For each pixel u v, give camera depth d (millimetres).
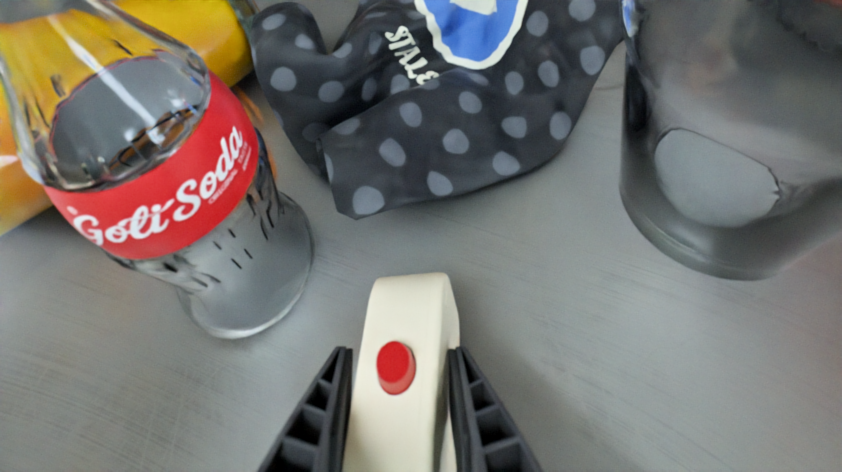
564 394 177
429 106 237
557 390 178
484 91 254
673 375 178
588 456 168
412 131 225
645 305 191
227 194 151
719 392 175
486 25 279
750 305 189
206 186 144
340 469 132
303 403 133
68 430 196
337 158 202
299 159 254
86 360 207
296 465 120
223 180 148
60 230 247
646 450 168
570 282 199
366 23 255
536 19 242
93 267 231
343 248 220
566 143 240
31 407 203
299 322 203
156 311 214
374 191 198
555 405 175
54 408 201
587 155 235
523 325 191
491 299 199
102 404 197
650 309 190
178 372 198
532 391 178
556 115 231
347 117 255
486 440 129
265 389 190
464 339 191
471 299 199
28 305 226
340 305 205
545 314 193
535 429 172
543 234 213
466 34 283
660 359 181
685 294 192
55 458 192
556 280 200
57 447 194
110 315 216
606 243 207
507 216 220
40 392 205
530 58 243
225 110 151
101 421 194
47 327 219
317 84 240
